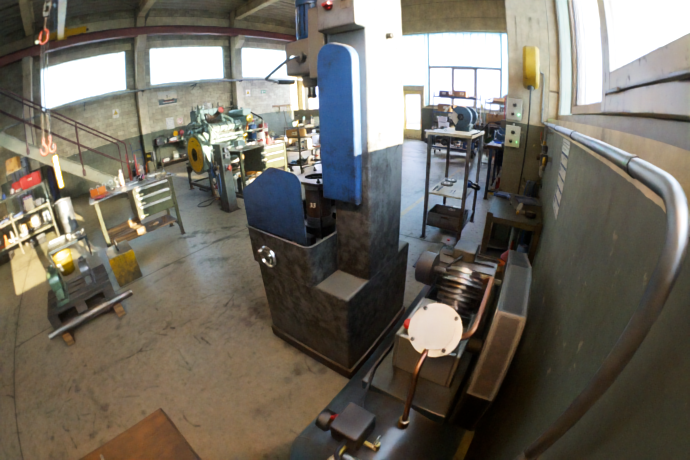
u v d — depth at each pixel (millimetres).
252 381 1395
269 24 10253
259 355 1585
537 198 1655
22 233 2750
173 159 8570
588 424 180
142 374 1304
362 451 557
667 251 97
